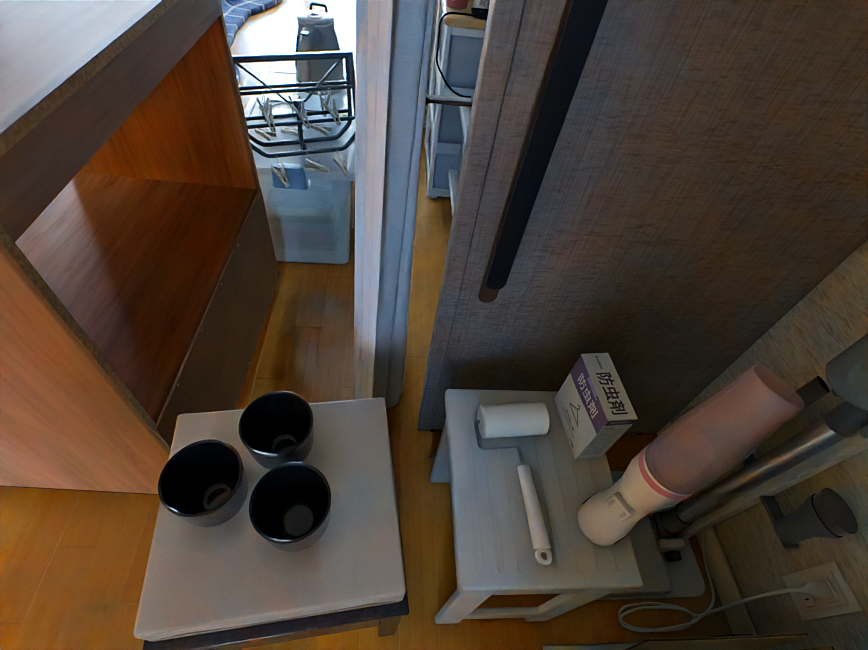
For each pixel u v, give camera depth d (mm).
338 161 1175
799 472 718
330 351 1262
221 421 659
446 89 1431
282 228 1342
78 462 816
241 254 1028
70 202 1025
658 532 992
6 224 421
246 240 1053
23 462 822
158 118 988
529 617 857
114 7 606
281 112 1348
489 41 457
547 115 471
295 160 1198
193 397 839
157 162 1070
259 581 538
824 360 759
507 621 898
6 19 552
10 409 667
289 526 570
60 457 801
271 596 530
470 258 689
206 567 542
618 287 749
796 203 628
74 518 939
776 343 852
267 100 1151
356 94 541
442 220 1678
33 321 505
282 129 1267
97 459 804
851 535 705
